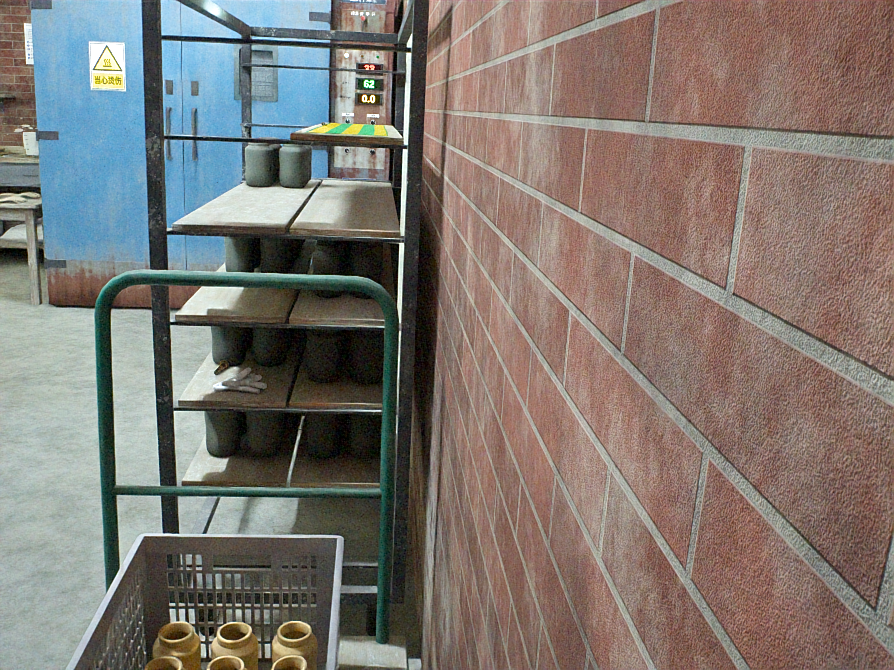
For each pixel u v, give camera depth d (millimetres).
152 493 1519
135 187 4774
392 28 4731
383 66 4778
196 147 4747
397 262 2888
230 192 2269
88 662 1152
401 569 1870
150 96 1556
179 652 1376
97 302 1447
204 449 1978
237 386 1830
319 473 1885
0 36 6063
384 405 1531
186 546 1456
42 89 4585
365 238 1695
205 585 1480
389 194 2421
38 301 4951
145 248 4872
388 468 1550
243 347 2008
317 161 4830
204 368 1974
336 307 1840
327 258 1888
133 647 1386
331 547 1481
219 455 1935
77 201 4764
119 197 4781
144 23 1521
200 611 1927
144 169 4752
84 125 4657
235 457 1944
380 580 1591
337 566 1386
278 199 2160
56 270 4856
